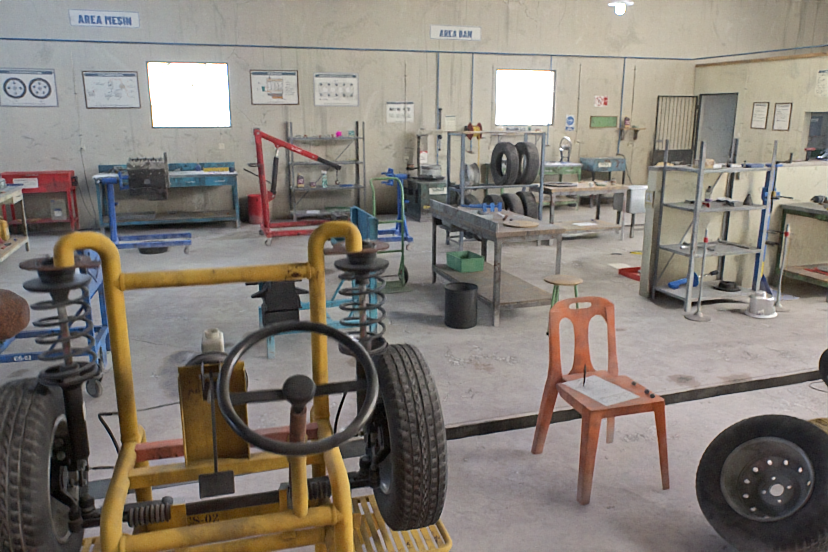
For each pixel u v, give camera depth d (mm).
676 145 13190
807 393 4175
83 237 1722
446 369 4568
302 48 10542
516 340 5151
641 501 3015
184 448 1753
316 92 10754
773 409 3950
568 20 11868
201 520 2019
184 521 1863
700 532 2792
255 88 10445
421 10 11002
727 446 2832
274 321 4766
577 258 8057
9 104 9447
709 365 4623
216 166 10491
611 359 3374
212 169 10189
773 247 6684
